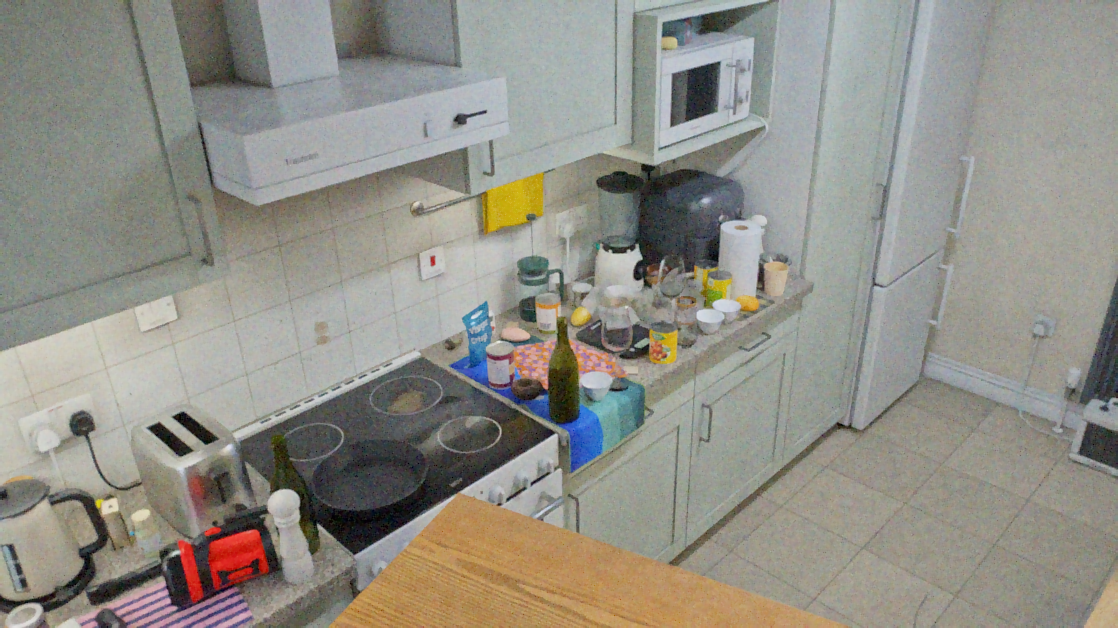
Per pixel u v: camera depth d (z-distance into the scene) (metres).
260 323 2.103
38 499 1.599
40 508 1.601
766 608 1.465
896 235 3.161
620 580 1.539
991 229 3.567
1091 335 3.431
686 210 2.748
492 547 1.629
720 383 2.692
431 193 2.358
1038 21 3.175
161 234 1.553
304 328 2.200
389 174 2.238
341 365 2.322
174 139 1.509
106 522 1.750
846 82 2.678
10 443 1.770
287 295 2.133
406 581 1.564
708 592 1.503
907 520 3.128
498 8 1.939
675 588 1.515
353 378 2.358
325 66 1.827
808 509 3.196
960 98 3.190
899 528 3.091
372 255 2.281
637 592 1.512
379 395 2.299
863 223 3.103
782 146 2.765
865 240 3.150
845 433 3.618
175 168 1.526
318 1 1.769
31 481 1.643
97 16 1.368
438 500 1.906
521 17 1.995
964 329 3.804
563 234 2.767
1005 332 3.677
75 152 1.408
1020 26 3.224
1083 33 3.087
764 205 2.894
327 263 2.188
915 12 2.831
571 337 2.558
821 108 2.624
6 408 1.743
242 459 1.821
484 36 1.936
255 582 1.696
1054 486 3.274
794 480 3.350
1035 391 3.662
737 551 3.010
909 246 3.290
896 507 3.193
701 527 2.920
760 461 3.114
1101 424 3.272
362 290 2.294
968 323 3.781
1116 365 3.341
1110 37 3.032
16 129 1.336
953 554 2.967
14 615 1.446
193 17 1.772
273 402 2.203
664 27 2.484
